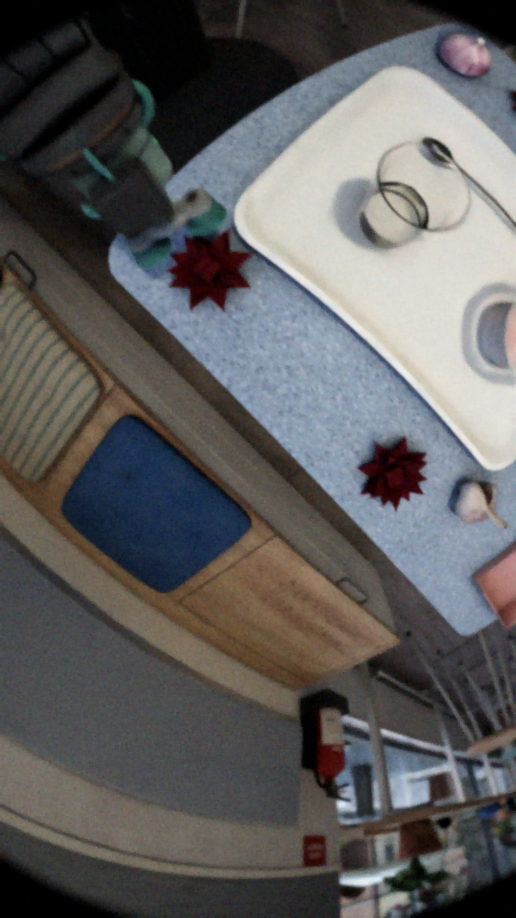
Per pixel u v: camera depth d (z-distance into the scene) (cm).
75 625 61.0
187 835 40.9
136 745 50.4
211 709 71.3
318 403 31.8
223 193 23.9
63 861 20.2
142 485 65.6
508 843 70.3
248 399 31.9
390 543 38.2
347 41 48.8
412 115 18.5
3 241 56.5
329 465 34.3
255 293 27.8
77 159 9.0
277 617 85.6
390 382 30.5
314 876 42.8
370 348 29.3
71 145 7.9
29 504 74.4
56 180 10.0
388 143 20.4
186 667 79.7
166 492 65.7
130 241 18.5
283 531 81.1
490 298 25.8
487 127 16.4
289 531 84.0
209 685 80.4
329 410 32.0
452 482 34.5
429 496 35.3
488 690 191.8
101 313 79.9
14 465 65.7
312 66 56.4
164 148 55.1
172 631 85.8
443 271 25.4
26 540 67.2
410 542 38.0
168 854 34.0
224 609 85.2
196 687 73.4
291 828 56.5
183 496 65.9
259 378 31.0
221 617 86.8
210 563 78.4
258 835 49.8
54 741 38.9
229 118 51.5
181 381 95.0
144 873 26.9
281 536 75.8
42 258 69.9
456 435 32.2
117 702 55.4
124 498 67.0
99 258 88.6
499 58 11.5
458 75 14.8
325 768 75.8
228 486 74.2
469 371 29.1
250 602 83.5
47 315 55.5
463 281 25.5
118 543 72.2
